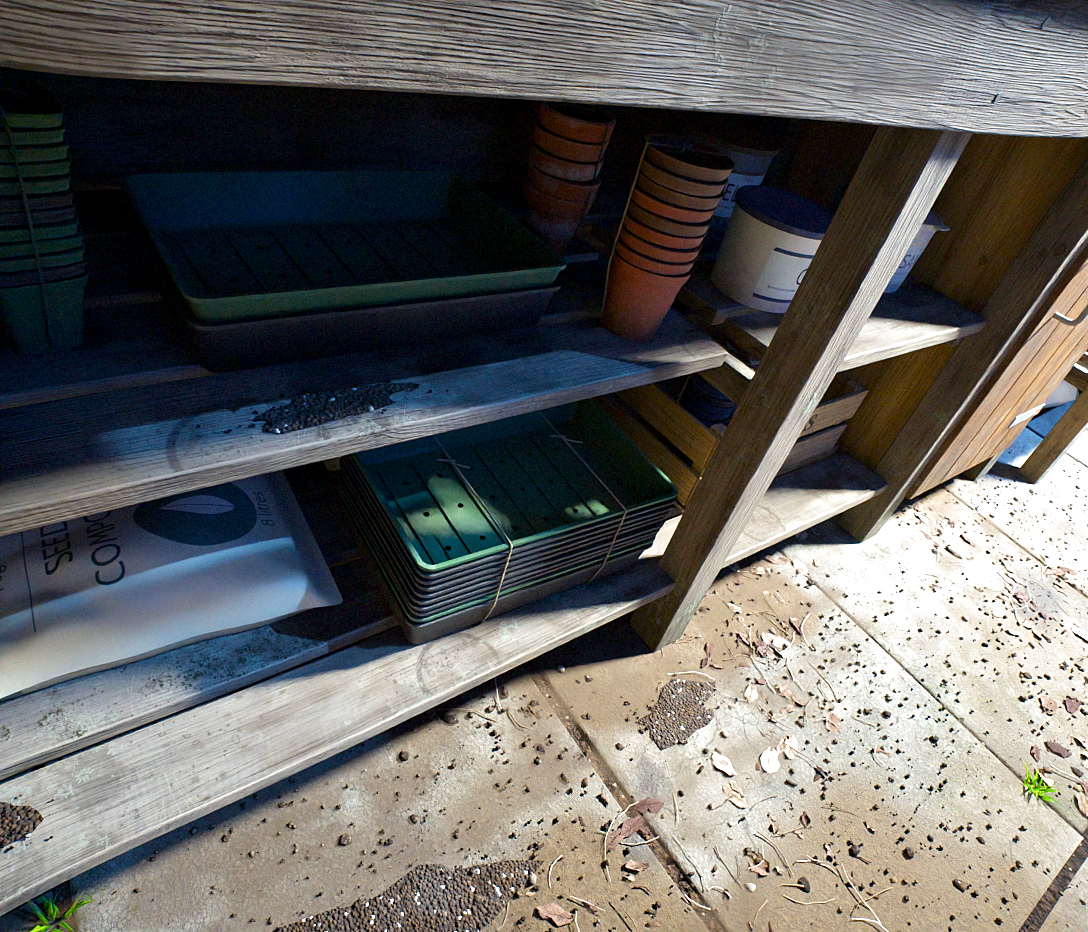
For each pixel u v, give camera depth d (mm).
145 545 727
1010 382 1242
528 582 857
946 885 909
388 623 859
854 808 964
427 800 846
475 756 901
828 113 485
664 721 994
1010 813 1013
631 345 803
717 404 1121
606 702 999
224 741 704
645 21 357
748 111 440
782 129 1336
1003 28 541
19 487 467
